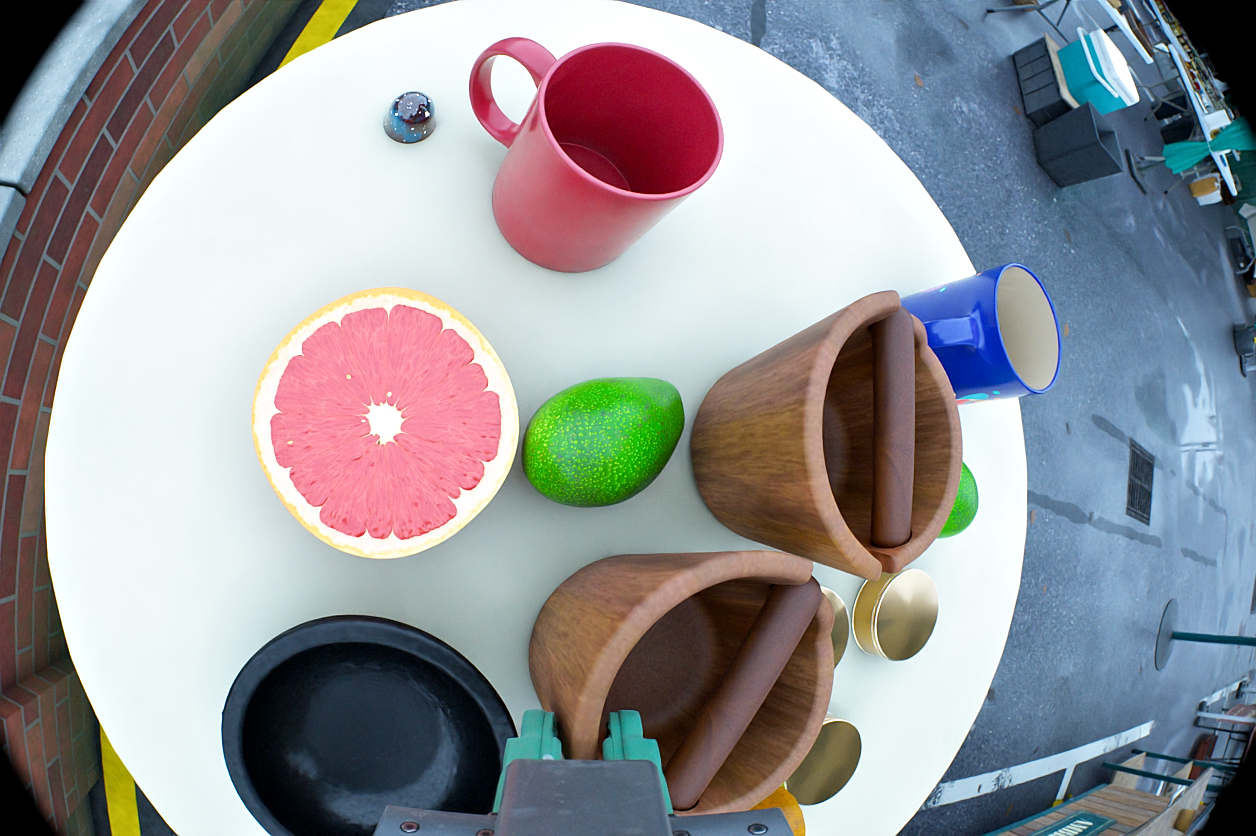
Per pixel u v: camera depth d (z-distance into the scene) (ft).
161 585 0.770
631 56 0.794
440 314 0.834
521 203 0.884
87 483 0.728
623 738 0.608
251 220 0.858
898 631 1.182
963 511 1.113
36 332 2.065
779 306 1.207
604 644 0.631
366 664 0.815
